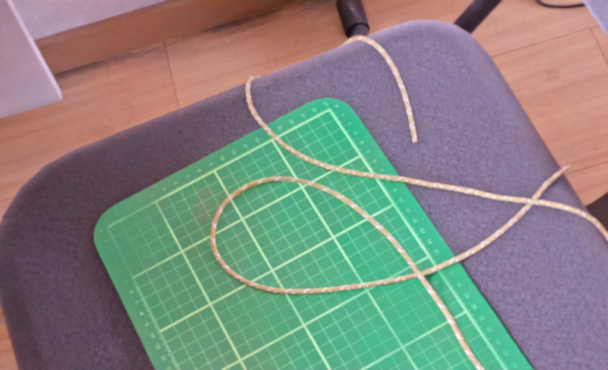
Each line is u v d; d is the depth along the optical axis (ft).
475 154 2.913
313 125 3.025
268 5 5.273
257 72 5.129
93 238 2.967
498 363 2.614
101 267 2.919
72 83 5.267
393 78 3.072
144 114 5.110
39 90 5.140
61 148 5.089
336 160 2.959
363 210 2.872
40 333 2.851
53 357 2.811
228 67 5.169
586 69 4.861
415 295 2.732
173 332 2.784
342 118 3.022
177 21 5.221
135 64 5.264
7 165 5.089
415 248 2.796
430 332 2.679
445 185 2.869
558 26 4.997
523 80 4.883
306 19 5.238
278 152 3.000
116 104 5.164
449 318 2.677
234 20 5.299
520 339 2.645
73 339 2.828
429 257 2.777
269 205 2.923
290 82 3.120
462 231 2.809
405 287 2.747
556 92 4.827
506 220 2.805
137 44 5.280
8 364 4.586
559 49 4.934
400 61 3.097
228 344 2.745
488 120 2.959
